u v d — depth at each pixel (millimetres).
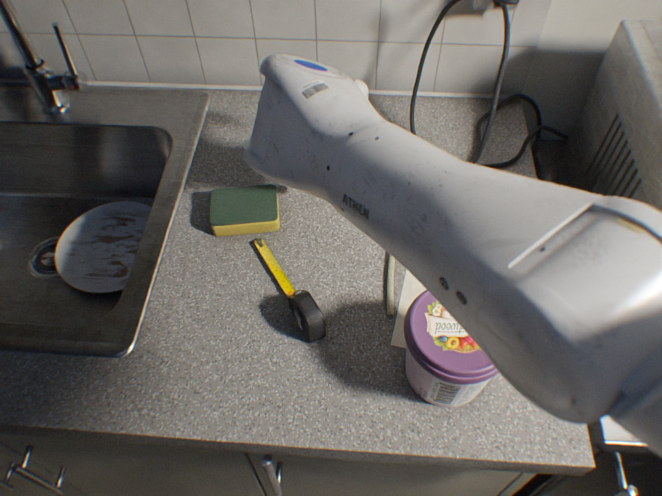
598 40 861
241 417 626
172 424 623
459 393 581
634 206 273
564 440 604
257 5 846
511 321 266
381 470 810
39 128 936
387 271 734
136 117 931
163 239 774
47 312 908
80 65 961
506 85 929
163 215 802
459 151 872
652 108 611
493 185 319
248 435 614
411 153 363
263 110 472
